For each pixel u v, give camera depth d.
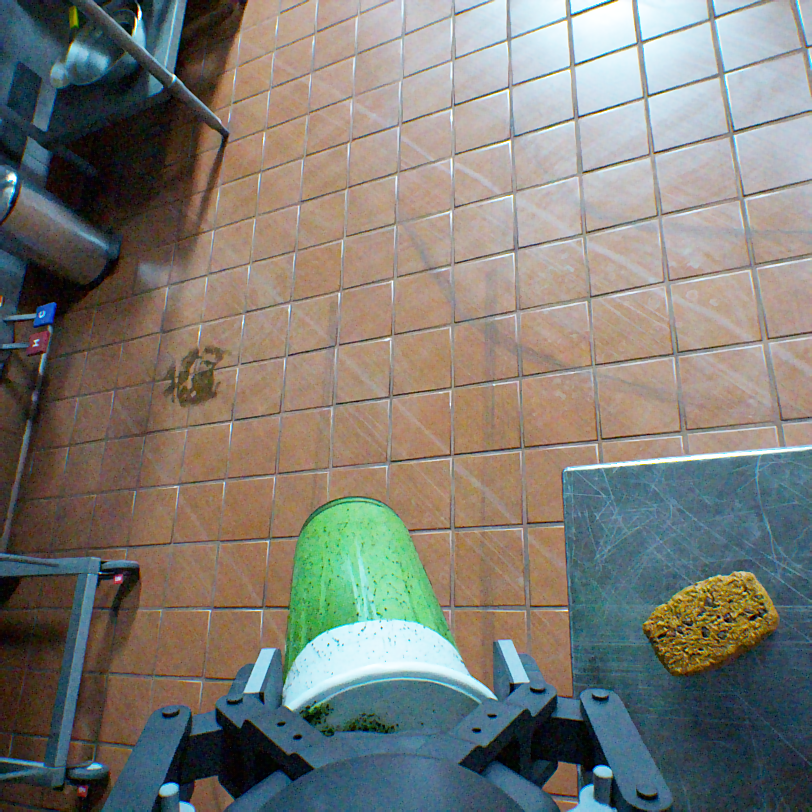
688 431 1.357
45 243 2.190
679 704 0.434
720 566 0.447
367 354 1.770
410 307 1.755
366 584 0.296
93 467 2.110
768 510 0.445
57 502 2.136
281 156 2.165
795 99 1.467
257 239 2.095
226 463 1.872
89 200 2.583
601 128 1.663
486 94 1.863
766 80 1.510
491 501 1.494
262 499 1.777
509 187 1.733
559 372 1.518
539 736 0.218
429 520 1.546
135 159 2.529
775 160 1.446
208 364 2.020
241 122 2.311
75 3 1.837
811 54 1.482
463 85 1.909
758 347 1.346
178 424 2.001
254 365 1.937
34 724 1.891
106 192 2.549
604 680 0.457
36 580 2.066
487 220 1.731
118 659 1.828
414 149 1.919
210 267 2.155
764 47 1.537
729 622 0.423
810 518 0.433
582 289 1.555
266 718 0.200
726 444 1.317
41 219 2.152
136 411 2.100
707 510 0.461
